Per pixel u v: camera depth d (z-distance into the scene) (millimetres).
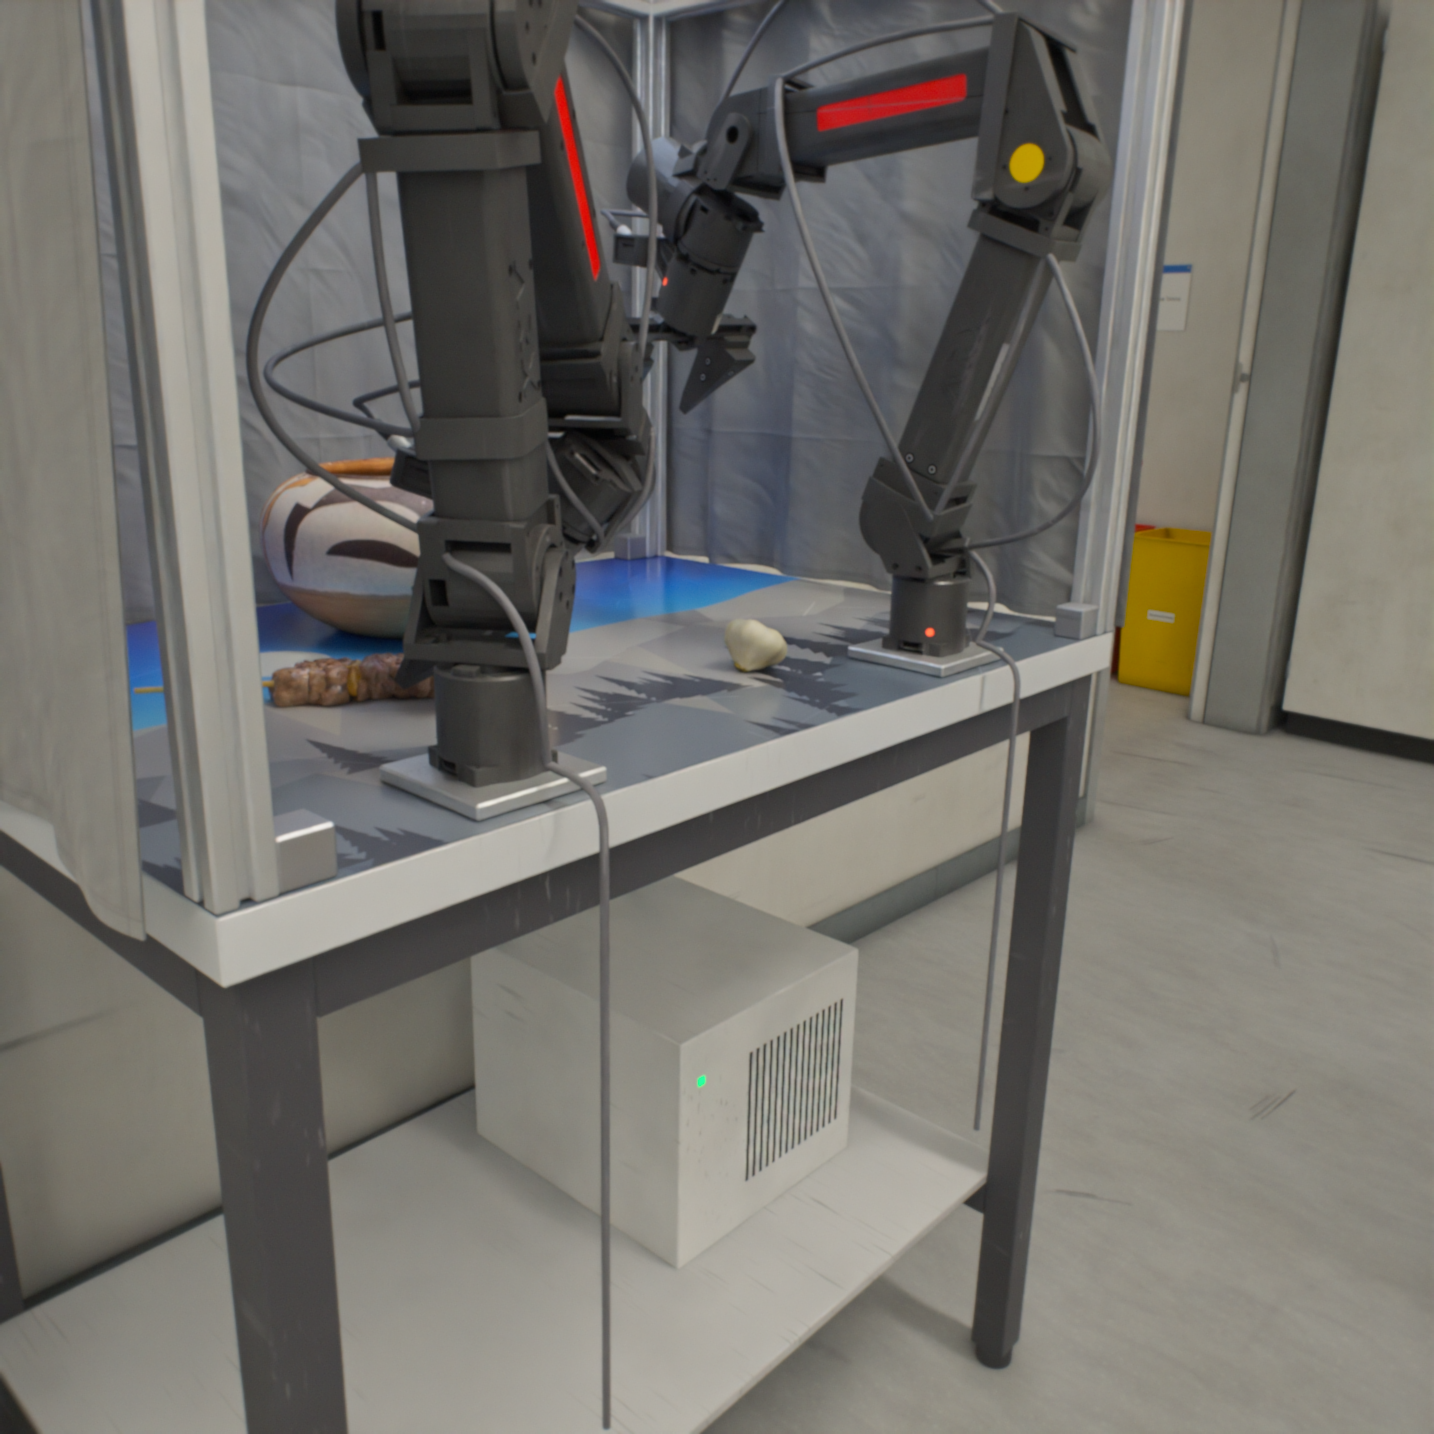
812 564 1361
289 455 1172
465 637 700
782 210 1310
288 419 1165
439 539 655
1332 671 3506
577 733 796
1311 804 3089
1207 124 3979
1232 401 3537
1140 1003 2112
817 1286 1131
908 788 2357
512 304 607
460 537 653
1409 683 3374
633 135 1367
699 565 1437
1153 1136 1749
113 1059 1332
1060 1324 1404
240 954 542
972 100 867
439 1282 1126
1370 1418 1288
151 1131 1382
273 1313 608
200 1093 1415
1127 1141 1737
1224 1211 1598
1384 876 2661
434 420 626
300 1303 618
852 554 1341
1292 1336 1394
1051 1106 1815
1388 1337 1396
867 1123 1373
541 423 657
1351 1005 2120
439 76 561
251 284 1101
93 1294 1103
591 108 1349
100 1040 1317
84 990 1294
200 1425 972
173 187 463
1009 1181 1274
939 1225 1561
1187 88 4001
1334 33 3177
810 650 1034
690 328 1073
